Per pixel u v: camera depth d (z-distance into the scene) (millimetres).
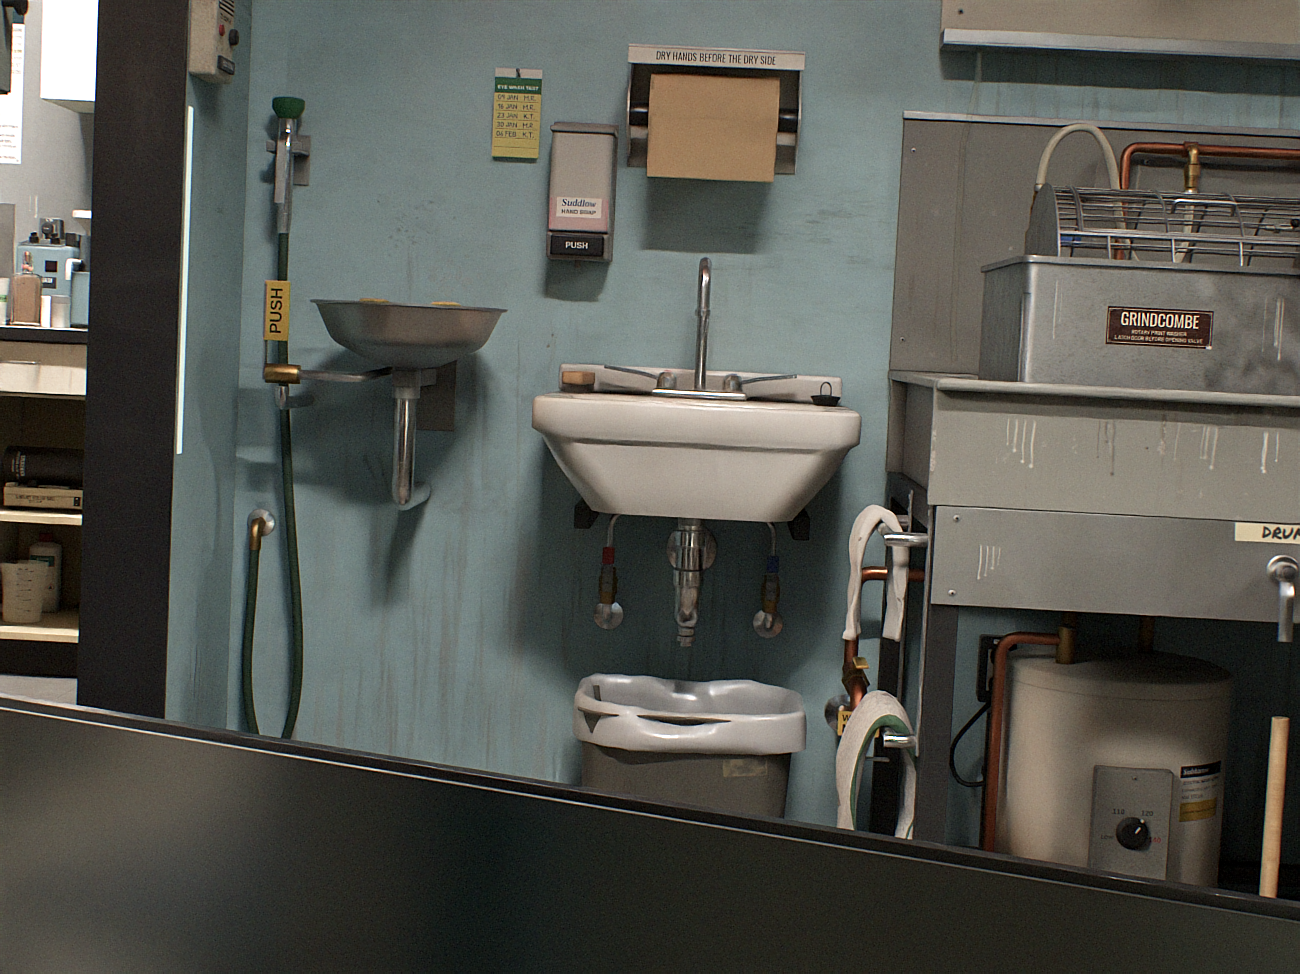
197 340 3073
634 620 3358
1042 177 3114
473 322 3050
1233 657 3331
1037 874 875
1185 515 2587
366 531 3362
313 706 3386
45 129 5754
